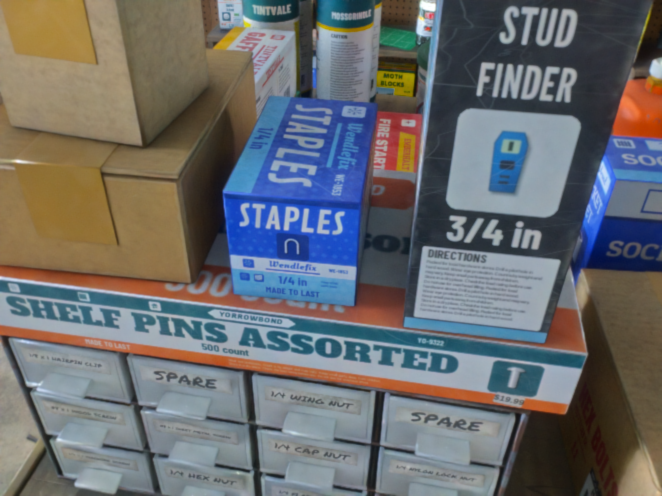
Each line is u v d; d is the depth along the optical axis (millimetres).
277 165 346
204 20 2683
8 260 381
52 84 338
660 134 692
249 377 403
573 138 268
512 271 314
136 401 439
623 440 426
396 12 2515
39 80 339
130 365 412
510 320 333
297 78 906
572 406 529
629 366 445
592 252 550
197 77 391
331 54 849
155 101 347
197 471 472
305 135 373
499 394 364
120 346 396
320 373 380
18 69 339
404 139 699
